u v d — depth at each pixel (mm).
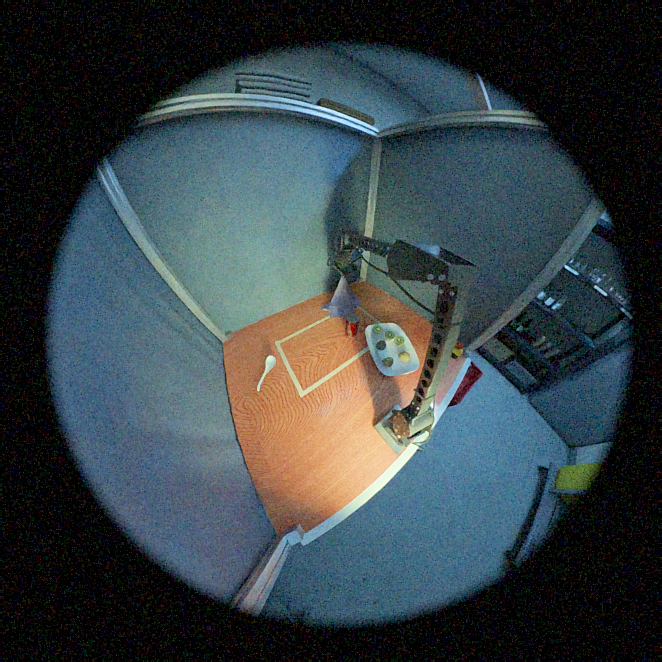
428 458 799
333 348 653
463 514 473
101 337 98
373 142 401
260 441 382
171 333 309
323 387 526
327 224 646
